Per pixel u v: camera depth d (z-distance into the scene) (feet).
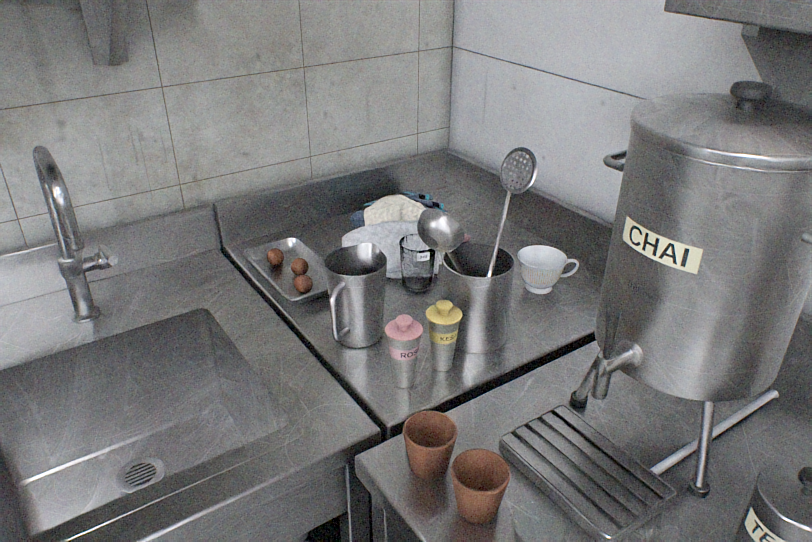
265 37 4.300
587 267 4.420
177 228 4.415
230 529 2.885
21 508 3.634
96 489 3.756
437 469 2.764
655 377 2.568
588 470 2.767
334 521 5.179
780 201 2.100
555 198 4.612
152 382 4.007
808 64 2.892
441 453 2.694
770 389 3.333
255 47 4.291
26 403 3.610
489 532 2.581
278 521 3.042
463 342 3.564
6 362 3.505
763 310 2.318
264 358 3.539
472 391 3.361
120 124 4.022
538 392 3.307
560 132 4.469
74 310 3.840
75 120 3.870
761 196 2.099
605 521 2.542
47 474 3.850
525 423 3.010
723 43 3.354
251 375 3.524
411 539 2.641
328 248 4.654
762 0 2.396
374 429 3.076
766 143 2.081
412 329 3.196
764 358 2.456
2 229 3.898
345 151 5.026
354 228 4.933
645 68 3.776
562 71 4.302
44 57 3.646
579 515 2.578
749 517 2.397
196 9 3.987
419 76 5.117
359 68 4.789
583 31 4.069
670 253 2.326
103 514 2.647
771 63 2.717
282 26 4.333
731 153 2.060
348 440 3.014
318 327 3.801
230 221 4.617
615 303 2.640
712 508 2.684
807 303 3.370
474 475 2.704
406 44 4.928
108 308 3.975
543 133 4.606
